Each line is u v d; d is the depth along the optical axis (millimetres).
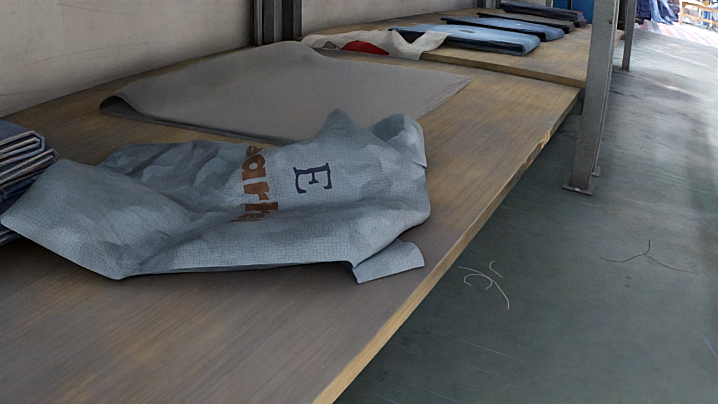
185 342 313
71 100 848
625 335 616
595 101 934
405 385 555
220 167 495
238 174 476
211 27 1203
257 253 361
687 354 572
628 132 1411
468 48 1315
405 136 548
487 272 754
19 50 800
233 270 369
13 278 362
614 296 694
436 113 756
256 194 472
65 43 882
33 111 798
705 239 841
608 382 543
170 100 778
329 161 472
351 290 367
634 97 1843
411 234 438
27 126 721
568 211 935
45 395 260
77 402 259
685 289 701
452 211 477
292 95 816
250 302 352
